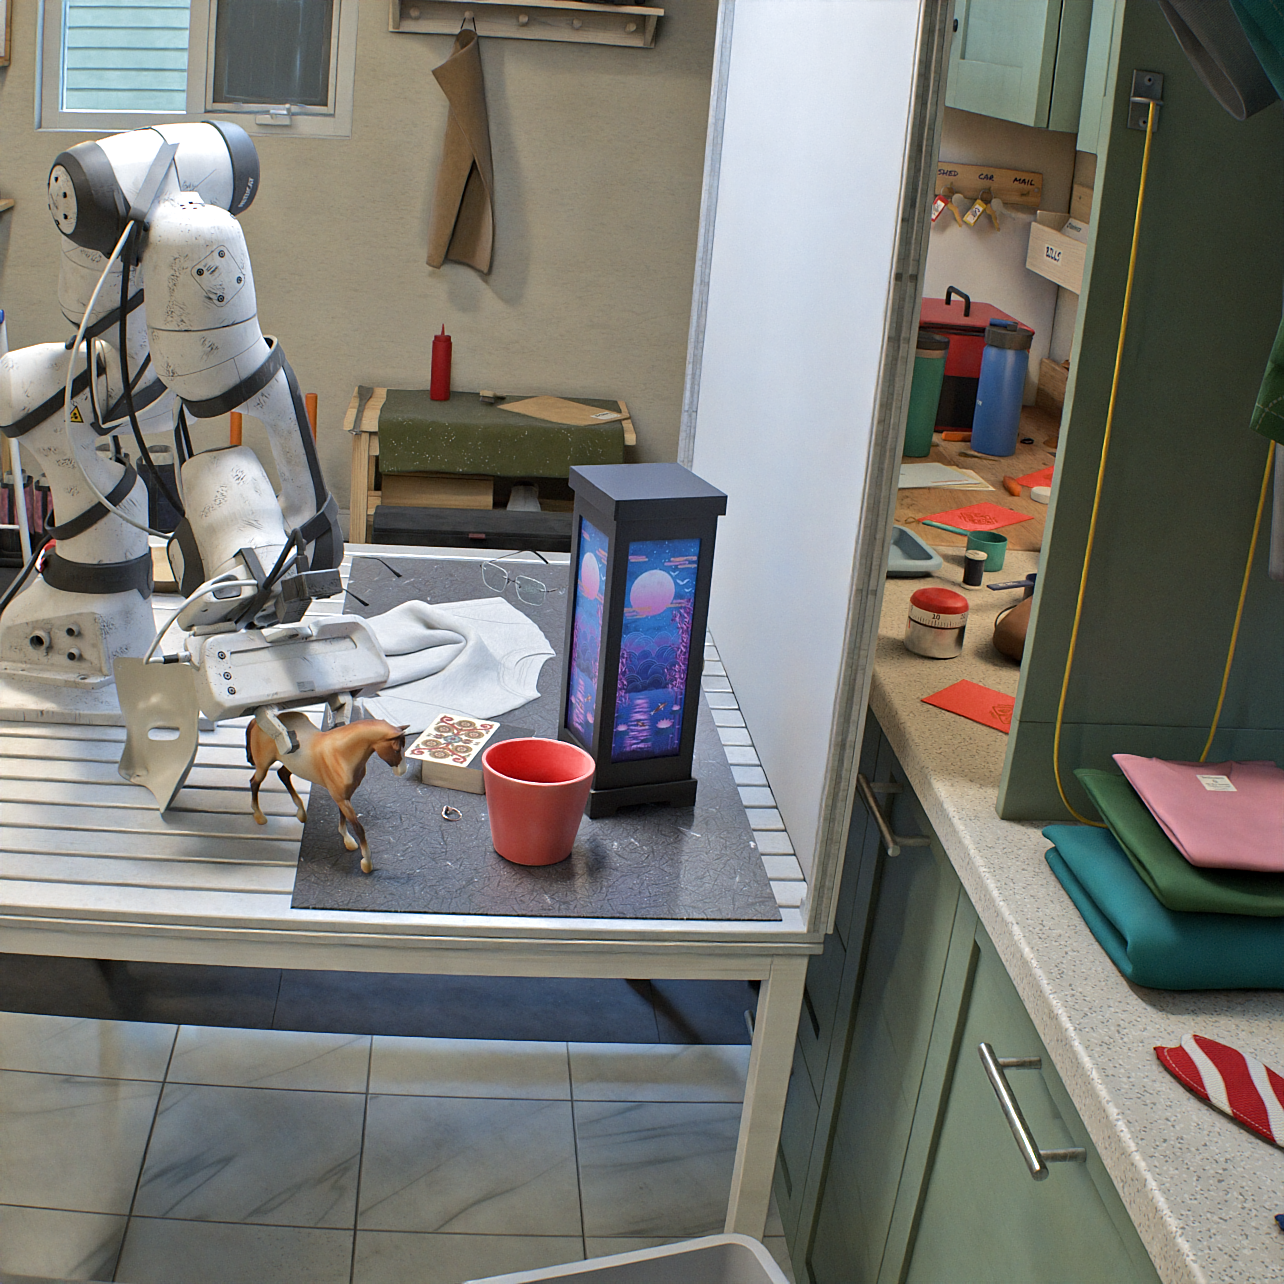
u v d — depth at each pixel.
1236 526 1.273
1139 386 1.224
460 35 4.228
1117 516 1.261
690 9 4.305
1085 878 1.192
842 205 1.564
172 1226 2.045
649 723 1.689
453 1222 2.119
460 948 1.486
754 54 2.057
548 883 1.560
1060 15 1.856
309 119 4.394
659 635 1.656
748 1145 1.613
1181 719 1.331
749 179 2.066
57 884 1.472
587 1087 2.434
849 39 1.547
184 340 1.525
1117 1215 1.005
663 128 4.418
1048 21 1.854
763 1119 1.602
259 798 1.674
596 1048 2.532
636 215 4.500
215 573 1.566
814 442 1.656
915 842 1.494
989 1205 1.277
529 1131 2.322
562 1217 2.149
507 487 4.751
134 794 1.655
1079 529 1.262
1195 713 1.330
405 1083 2.402
